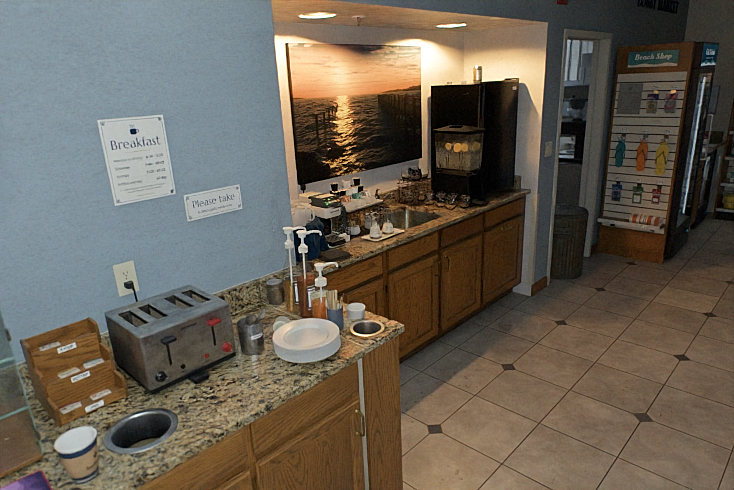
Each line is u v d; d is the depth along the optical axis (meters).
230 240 2.039
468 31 4.023
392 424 1.983
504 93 3.695
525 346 3.504
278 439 1.565
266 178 2.110
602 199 5.137
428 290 3.277
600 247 5.214
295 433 1.644
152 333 1.484
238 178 2.012
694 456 2.447
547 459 2.473
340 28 3.147
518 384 3.080
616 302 4.098
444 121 3.817
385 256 2.921
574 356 3.353
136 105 1.679
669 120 4.483
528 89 3.840
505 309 4.070
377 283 2.884
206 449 1.382
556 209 4.536
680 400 2.861
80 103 1.558
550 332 3.676
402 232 3.070
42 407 1.515
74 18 1.505
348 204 2.972
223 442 1.414
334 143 3.239
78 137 1.571
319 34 3.039
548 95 3.837
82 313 1.677
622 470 2.383
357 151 3.403
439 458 2.513
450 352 3.474
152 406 1.494
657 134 4.583
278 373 1.633
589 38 4.261
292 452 1.621
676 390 2.951
